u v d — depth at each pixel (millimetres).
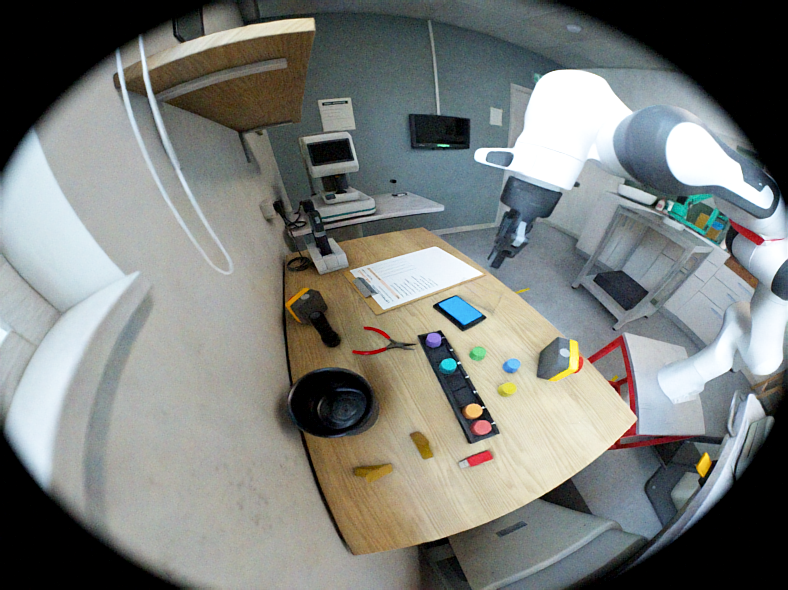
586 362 324
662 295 1053
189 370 150
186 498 58
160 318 137
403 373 364
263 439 198
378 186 1680
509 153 172
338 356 401
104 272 92
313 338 440
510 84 947
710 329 626
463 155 1593
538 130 138
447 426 281
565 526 162
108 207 81
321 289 567
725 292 479
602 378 289
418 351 397
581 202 1880
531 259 1833
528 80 885
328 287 571
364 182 1615
